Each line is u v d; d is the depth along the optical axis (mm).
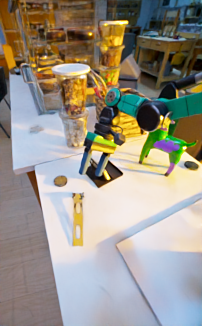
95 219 415
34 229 1246
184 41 3037
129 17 7693
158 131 460
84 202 454
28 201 1440
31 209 1378
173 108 266
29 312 892
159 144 475
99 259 346
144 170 544
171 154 464
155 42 3387
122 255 342
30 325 854
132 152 618
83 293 303
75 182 510
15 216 1332
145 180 511
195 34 3092
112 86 2234
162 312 275
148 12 7739
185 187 487
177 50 3155
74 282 316
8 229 1250
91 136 348
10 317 879
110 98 333
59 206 446
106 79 764
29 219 1309
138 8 7430
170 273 316
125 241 363
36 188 750
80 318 278
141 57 4403
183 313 273
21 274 1027
